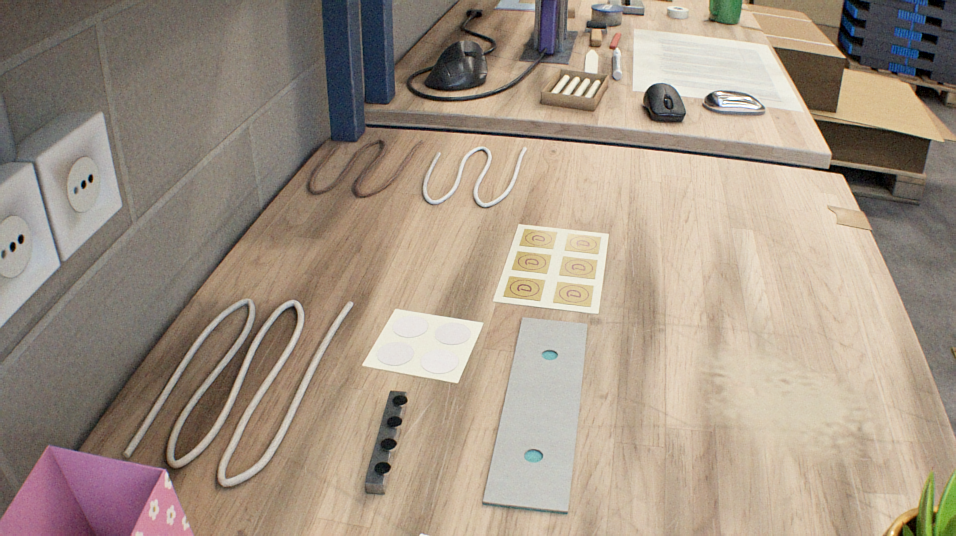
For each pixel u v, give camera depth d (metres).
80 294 0.569
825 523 0.503
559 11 1.437
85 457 0.389
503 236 0.831
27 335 0.502
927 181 3.125
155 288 0.691
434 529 0.506
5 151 0.432
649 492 0.535
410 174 0.955
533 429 0.584
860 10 3.963
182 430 0.573
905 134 2.709
